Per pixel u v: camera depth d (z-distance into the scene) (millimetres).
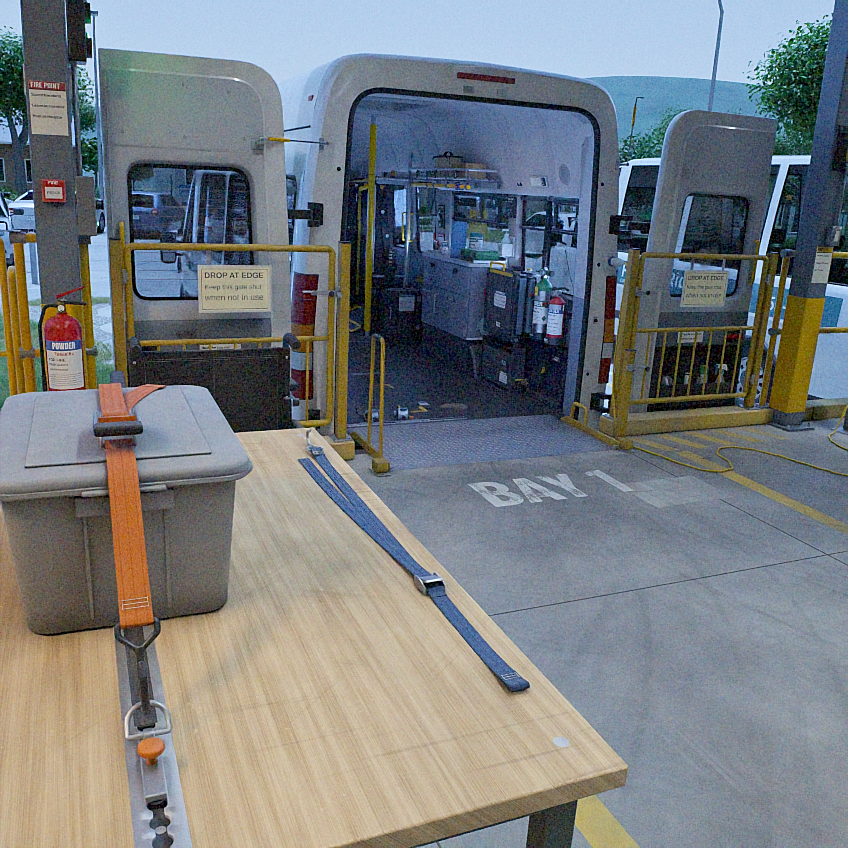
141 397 1321
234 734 890
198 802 789
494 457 4363
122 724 895
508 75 4356
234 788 810
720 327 5010
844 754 2127
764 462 4523
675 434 4973
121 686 960
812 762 2091
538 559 3193
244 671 1006
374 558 1329
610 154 4730
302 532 1413
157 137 3617
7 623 1080
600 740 911
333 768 846
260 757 857
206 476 1043
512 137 5536
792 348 5115
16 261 3424
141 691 855
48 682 960
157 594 1092
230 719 915
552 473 4175
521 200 5877
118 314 3625
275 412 2641
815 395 7378
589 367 5095
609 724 2213
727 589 3019
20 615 1101
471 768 857
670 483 4114
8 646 1028
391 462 4202
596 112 4619
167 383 2478
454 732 913
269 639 1079
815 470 4430
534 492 3900
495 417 5141
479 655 1064
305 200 4174
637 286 4687
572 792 849
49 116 3164
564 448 4576
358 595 1207
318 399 4459
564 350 5390
